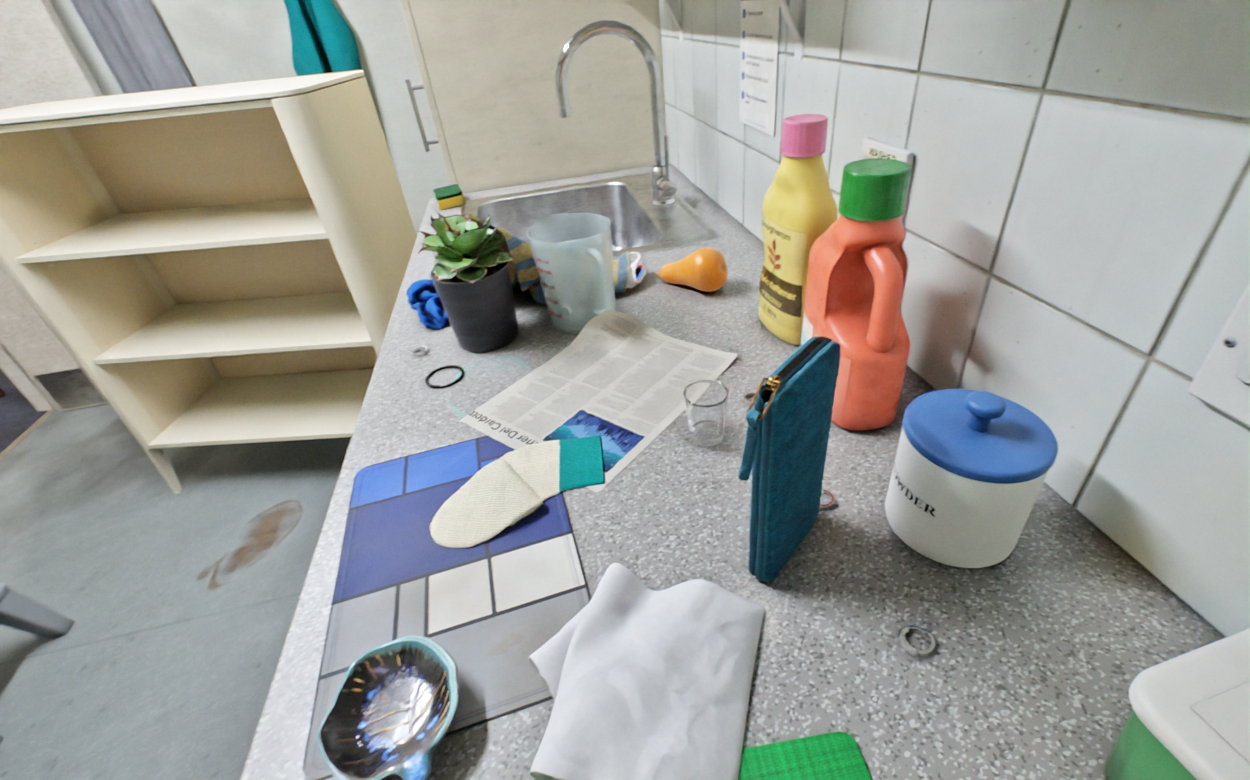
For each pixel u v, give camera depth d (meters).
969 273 0.540
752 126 0.959
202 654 1.441
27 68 1.830
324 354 2.066
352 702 0.377
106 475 2.085
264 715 0.393
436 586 0.468
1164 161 0.358
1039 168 0.445
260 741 0.379
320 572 0.492
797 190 0.631
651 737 0.335
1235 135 0.320
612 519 0.512
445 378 0.737
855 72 0.654
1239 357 0.330
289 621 1.499
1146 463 0.407
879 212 0.488
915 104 0.567
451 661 0.387
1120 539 0.439
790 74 0.803
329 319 1.748
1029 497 0.398
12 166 1.489
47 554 1.780
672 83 1.379
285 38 2.083
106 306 1.713
